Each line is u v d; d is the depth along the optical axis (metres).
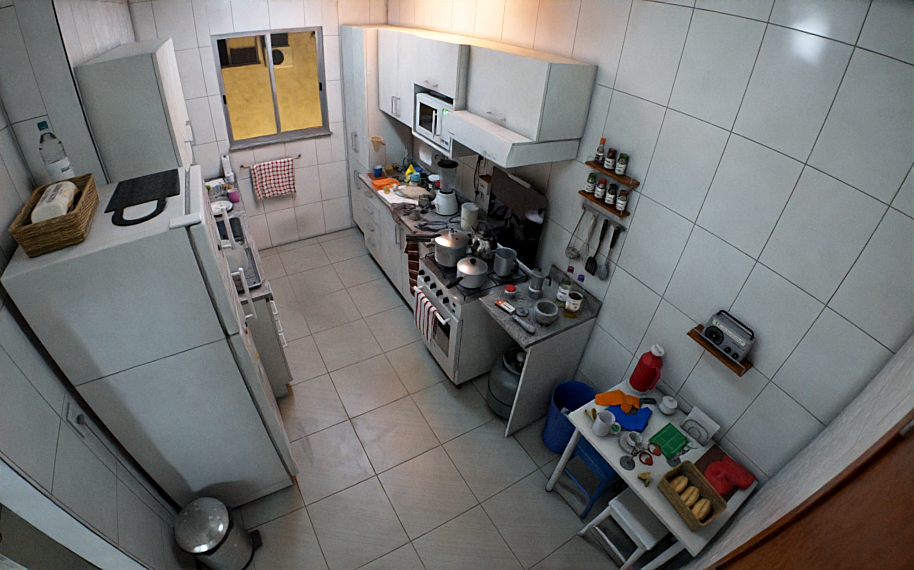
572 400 2.527
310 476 2.253
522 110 1.823
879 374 1.024
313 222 4.221
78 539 1.002
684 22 1.320
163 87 1.354
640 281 1.923
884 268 0.990
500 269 2.455
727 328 1.489
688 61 1.368
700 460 1.653
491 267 2.606
